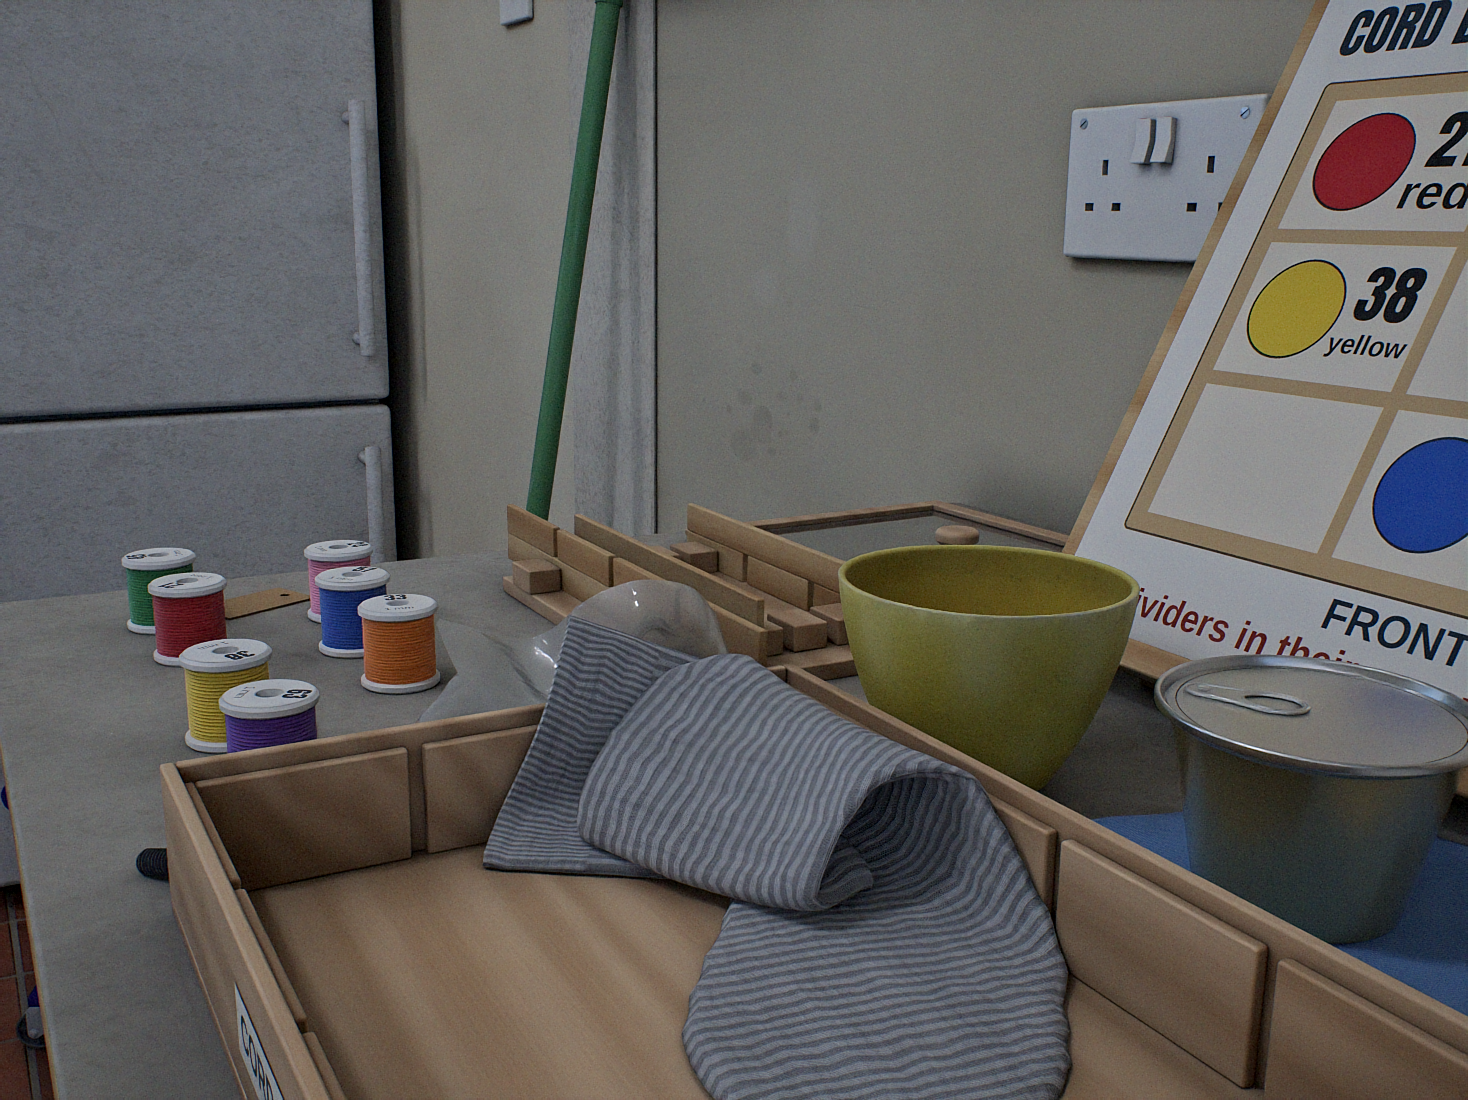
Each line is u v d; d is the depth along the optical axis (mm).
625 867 412
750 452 1256
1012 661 447
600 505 1542
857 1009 337
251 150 1929
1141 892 336
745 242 1226
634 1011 343
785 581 694
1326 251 583
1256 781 375
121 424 1924
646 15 1331
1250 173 634
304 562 2080
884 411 1072
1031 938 365
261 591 732
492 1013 342
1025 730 460
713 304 1287
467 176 1821
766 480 1237
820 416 1150
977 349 969
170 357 1935
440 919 387
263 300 1977
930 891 393
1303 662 438
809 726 418
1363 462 532
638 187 1382
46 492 1896
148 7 1835
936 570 536
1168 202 796
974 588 538
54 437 1887
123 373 1911
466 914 390
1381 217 568
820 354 1141
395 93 2050
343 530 2098
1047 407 914
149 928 391
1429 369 525
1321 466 546
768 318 1206
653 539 864
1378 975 287
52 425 1886
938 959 361
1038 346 915
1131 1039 334
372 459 2035
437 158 1917
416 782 423
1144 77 814
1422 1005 277
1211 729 386
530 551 746
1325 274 579
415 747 420
